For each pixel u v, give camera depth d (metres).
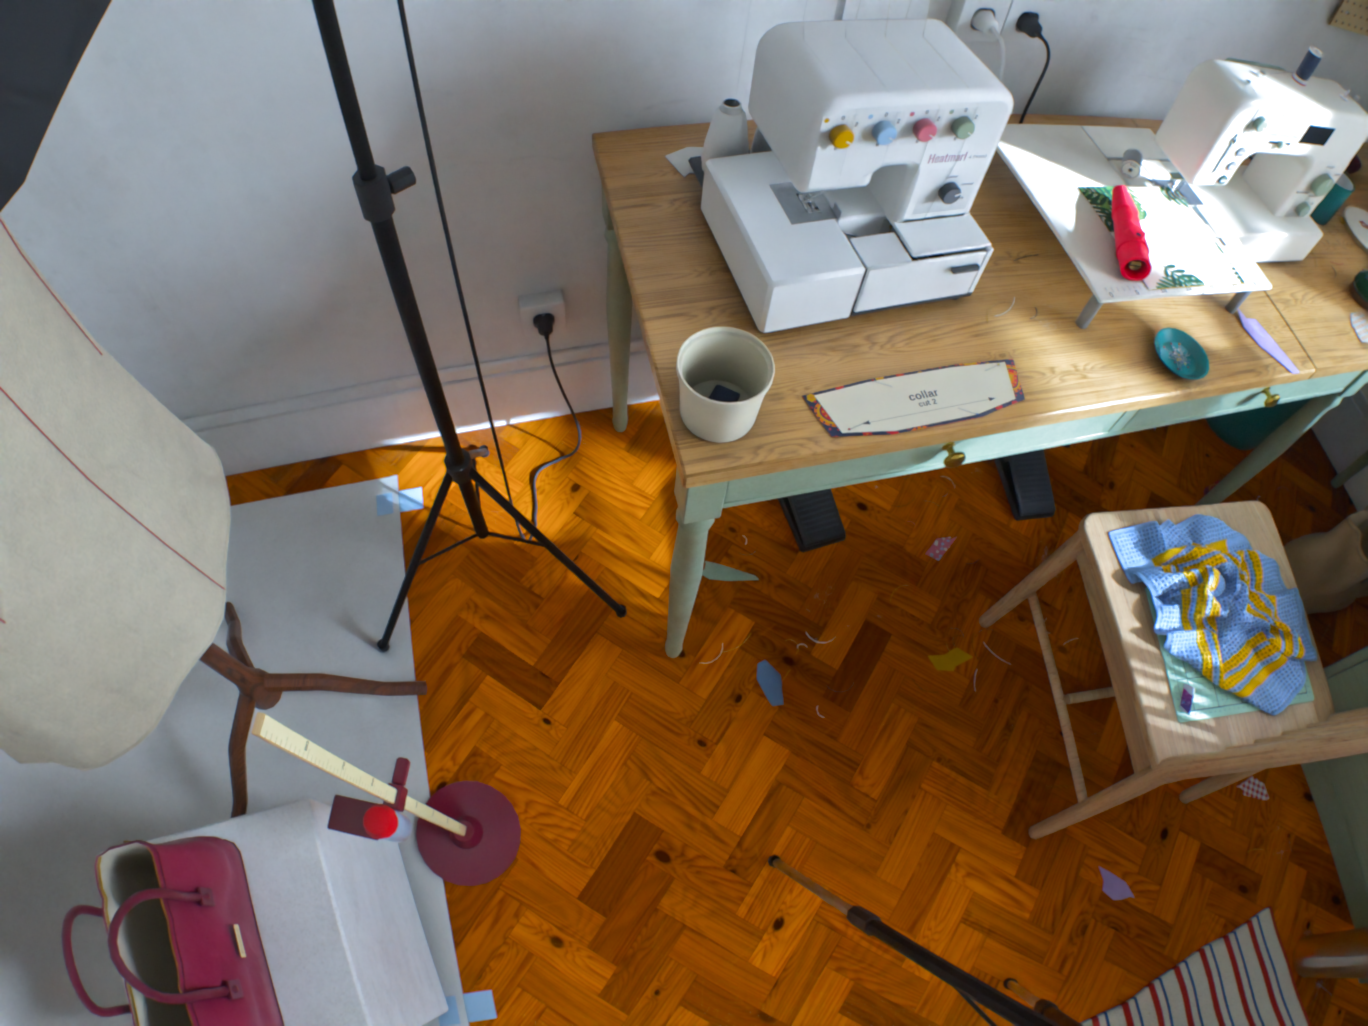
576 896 1.284
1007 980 1.220
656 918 1.275
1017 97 1.240
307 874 0.898
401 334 1.433
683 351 0.817
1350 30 1.126
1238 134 0.878
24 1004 0.848
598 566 1.591
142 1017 0.643
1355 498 1.789
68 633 0.621
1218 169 0.936
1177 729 1.023
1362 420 1.729
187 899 0.725
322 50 0.909
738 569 1.607
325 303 1.311
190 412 1.448
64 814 1.101
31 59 0.278
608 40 1.014
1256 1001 1.187
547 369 1.606
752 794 1.391
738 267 0.936
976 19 1.042
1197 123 0.907
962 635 1.563
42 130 0.302
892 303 0.944
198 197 1.042
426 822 1.314
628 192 1.047
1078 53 1.167
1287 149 0.916
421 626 1.505
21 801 1.016
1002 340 0.962
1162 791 1.414
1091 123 1.242
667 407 0.878
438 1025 1.154
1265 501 1.777
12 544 0.535
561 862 1.312
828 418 0.882
